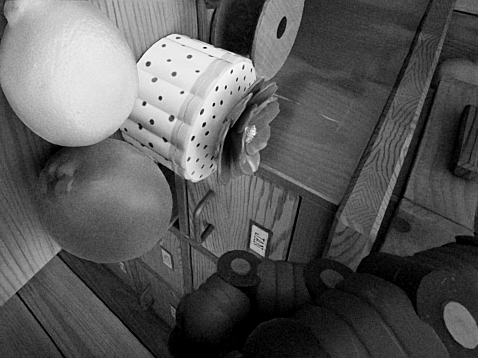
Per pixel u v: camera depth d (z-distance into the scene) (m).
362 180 0.304
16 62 0.129
